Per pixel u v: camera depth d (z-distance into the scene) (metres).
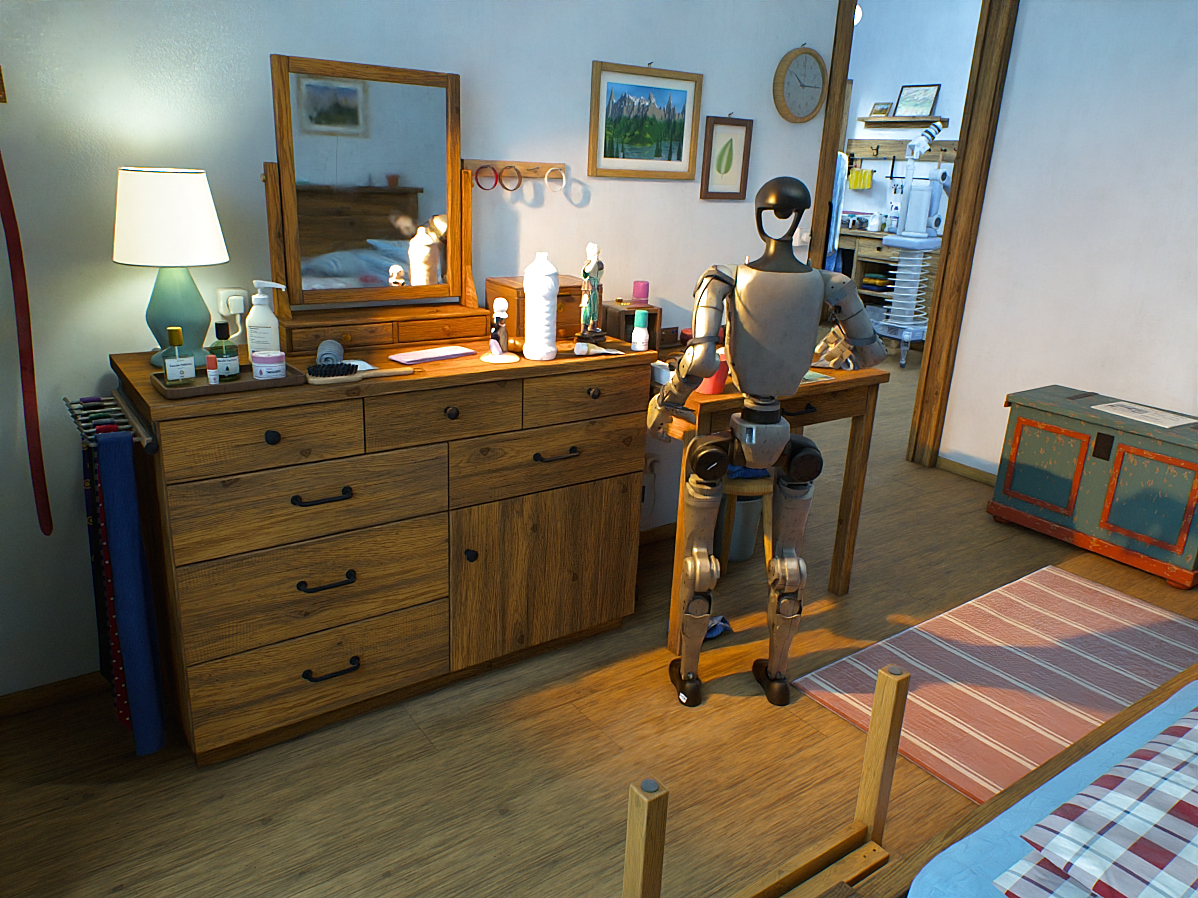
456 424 2.046
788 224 3.209
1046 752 2.161
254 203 2.123
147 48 1.911
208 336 2.145
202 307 1.929
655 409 2.168
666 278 2.942
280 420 1.800
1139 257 3.392
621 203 2.750
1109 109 3.404
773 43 2.931
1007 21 3.618
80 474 2.066
